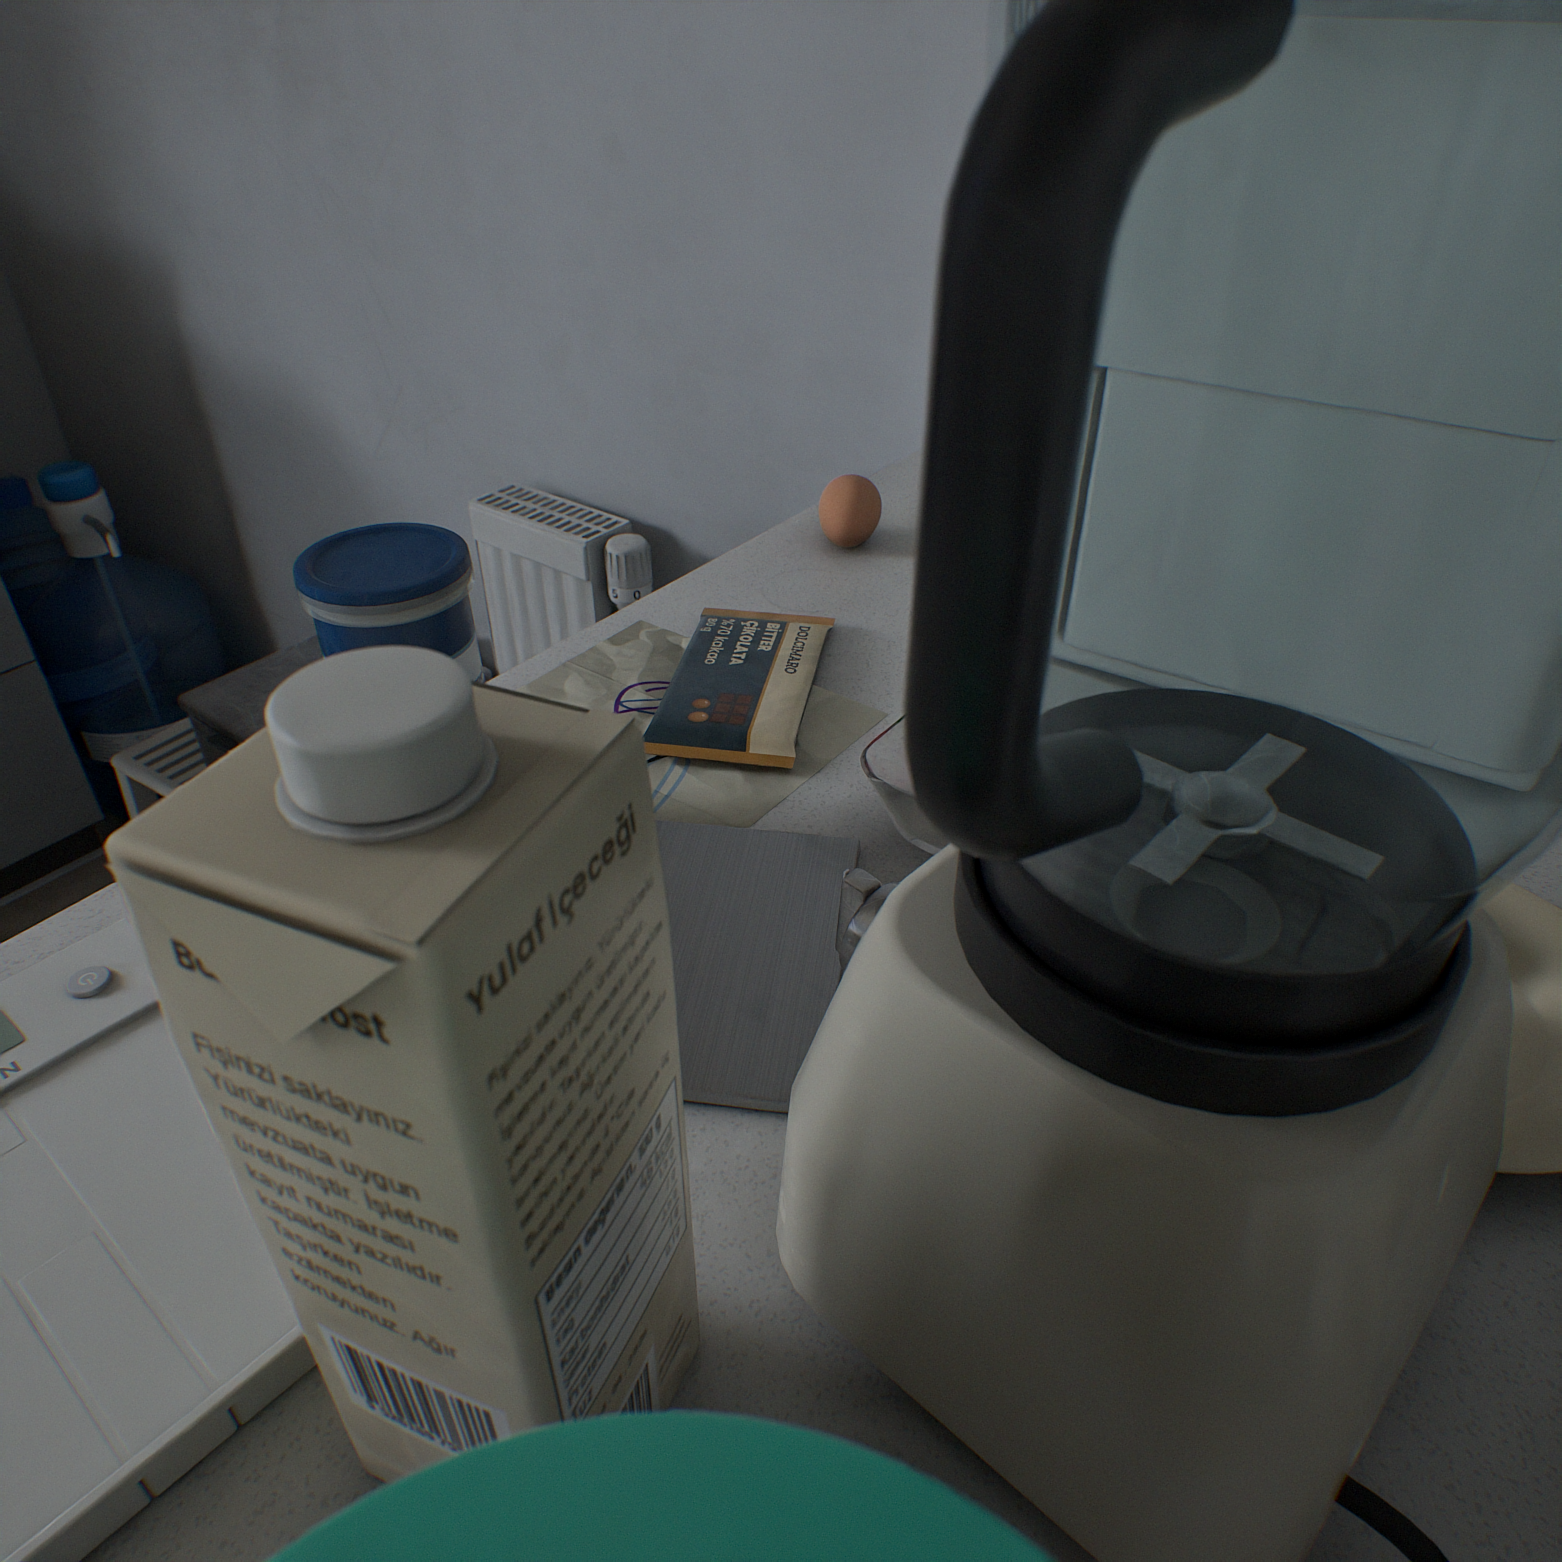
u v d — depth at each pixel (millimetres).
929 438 131
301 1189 222
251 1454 317
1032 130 110
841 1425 323
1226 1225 229
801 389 1092
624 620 706
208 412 1792
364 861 182
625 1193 251
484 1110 188
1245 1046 231
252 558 1930
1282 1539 262
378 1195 210
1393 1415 325
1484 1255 364
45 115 1677
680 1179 286
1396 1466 314
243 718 1437
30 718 1706
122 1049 412
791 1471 135
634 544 1230
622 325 1191
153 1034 418
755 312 1083
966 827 158
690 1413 141
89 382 1993
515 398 1344
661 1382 311
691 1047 424
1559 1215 375
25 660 1672
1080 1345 259
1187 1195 233
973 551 133
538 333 1271
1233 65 121
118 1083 400
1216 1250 231
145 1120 387
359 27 1220
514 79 1127
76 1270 343
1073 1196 251
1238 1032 232
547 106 1118
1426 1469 313
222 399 1748
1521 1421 323
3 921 1806
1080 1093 245
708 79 999
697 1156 394
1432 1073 248
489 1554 128
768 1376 334
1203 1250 233
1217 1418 243
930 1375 304
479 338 1333
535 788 196
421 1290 226
